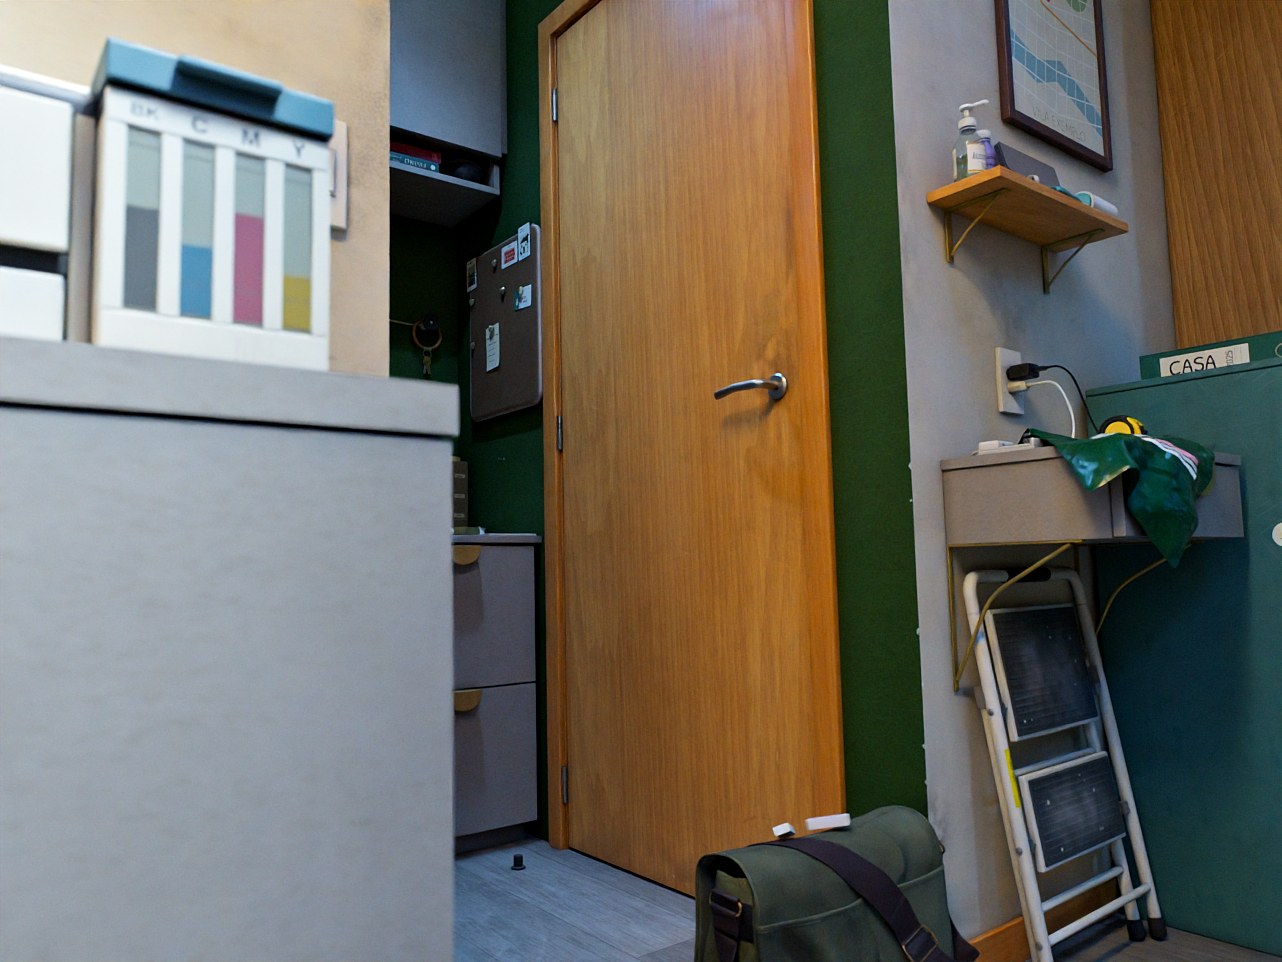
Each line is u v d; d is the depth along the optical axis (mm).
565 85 2423
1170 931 1698
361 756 425
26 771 347
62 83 524
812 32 1729
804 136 1721
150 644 376
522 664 2361
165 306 439
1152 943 1647
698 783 1911
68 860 353
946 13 1709
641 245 2135
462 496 2703
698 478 1947
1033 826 1497
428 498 457
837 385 1655
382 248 984
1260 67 2088
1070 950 1625
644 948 1676
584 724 2244
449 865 447
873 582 1576
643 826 2049
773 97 1813
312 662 415
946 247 1640
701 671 1917
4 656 346
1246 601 1637
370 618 434
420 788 441
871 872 1297
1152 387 1777
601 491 2225
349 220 964
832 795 1610
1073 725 1650
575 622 2292
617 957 1639
